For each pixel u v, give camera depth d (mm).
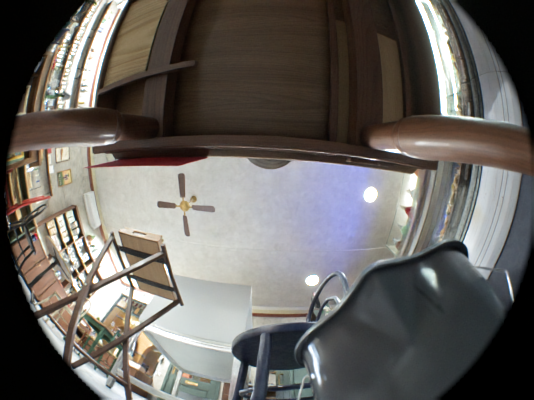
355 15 310
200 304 1340
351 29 340
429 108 403
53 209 1604
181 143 411
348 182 3186
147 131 367
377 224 3438
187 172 3137
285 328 380
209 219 3396
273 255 3618
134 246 738
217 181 3187
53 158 1534
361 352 89
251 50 445
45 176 1348
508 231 132
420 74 398
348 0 289
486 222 222
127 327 512
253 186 3212
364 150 415
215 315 1248
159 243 734
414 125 209
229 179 3177
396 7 327
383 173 3129
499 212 174
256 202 3295
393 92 449
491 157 79
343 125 490
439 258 110
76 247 2106
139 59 346
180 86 474
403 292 100
